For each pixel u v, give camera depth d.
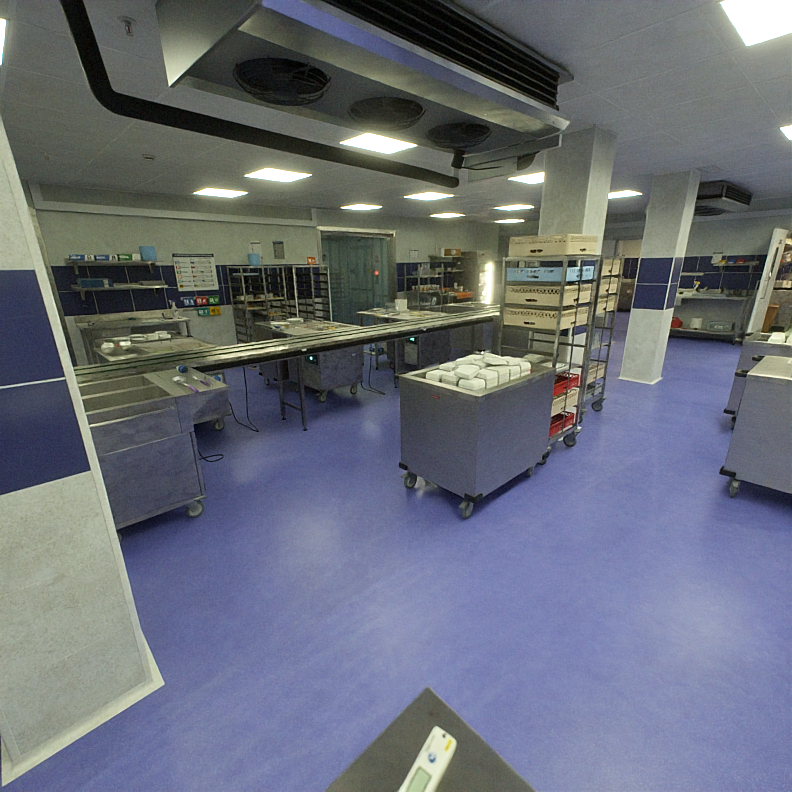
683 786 1.416
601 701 1.673
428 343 6.261
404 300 6.949
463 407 2.610
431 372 2.956
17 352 1.251
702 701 1.676
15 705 1.451
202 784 1.434
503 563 2.419
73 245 5.654
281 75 1.656
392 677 1.772
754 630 1.988
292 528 2.765
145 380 3.047
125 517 2.533
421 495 3.129
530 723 1.596
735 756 1.500
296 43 1.419
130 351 3.934
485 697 1.689
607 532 2.684
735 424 2.928
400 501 3.054
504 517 2.849
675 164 4.792
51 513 1.394
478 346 7.264
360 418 4.694
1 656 1.393
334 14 1.345
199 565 2.445
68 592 1.479
